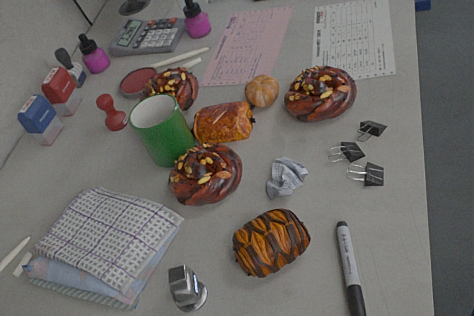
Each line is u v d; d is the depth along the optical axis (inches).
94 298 27.36
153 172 33.24
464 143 66.75
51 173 36.26
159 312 26.01
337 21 38.63
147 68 41.15
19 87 41.71
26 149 39.16
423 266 23.58
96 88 42.15
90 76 43.73
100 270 27.24
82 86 43.01
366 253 24.87
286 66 36.74
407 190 26.63
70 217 30.90
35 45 43.74
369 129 29.33
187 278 24.68
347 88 30.86
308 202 27.97
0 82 39.83
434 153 67.06
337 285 24.18
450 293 54.12
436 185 63.66
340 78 31.24
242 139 32.80
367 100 31.99
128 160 34.78
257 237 24.96
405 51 34.08
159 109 33.22
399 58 33.78
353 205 26.98
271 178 29.93
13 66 41.21
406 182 26.99
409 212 25.72
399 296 22.96
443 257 57.05
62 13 47.35
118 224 29.37
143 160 34.33
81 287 27.59
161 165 32.91
